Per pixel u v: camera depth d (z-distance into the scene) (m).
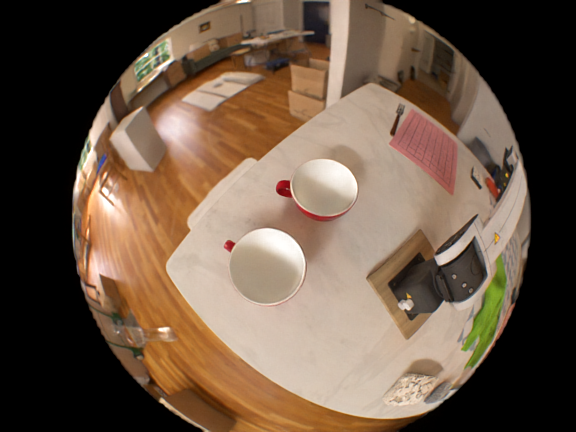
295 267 0.282
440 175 0.380
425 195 0.357
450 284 0.162
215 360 0.915
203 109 1.972
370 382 0.213
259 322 0.268
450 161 0.405
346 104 0.481
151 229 1.300
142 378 0.393
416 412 0.115
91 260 1.068
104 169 1.201
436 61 2.844
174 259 0.305
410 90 2.304
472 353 0.169
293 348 0.250
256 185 0.365
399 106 0.475
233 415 0.657
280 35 1.766
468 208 0.346
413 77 2.572
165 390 0.596
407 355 0.229
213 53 2.565
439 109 2.151
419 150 0.410
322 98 1.403
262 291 0.271
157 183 1.500
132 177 1.579
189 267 0.301
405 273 0.279
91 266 1.026
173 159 1.615
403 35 1.045
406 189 0.362
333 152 0.398
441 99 2.419
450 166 0.396
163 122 1.992
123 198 1.460
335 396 0.205
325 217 0.271
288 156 0.393
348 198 0.315
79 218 1.275
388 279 0.281
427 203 0.349
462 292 0.141
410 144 0.417
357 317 0.269
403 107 0.472
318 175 0.338
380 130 0.435
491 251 0.122
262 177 0.373
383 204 0.348
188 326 1.006
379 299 0.279
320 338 0.257
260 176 0.374
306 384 0.220
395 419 0.510
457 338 0.218
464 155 0.429
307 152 0.398
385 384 0.206
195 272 0.298
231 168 1.516
